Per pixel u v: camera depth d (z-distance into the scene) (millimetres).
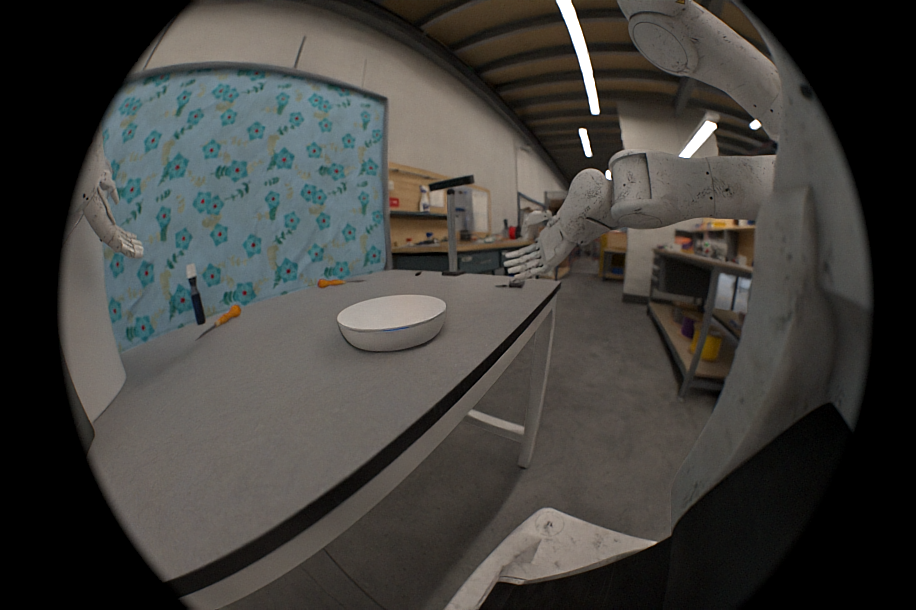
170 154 169
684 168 163
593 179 273
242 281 491
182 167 225
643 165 211
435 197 2209
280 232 578
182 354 199
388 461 136
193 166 258
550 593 111
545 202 5708
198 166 273
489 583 247
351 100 643
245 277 498
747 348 55
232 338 284
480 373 244
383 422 155
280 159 506
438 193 2236
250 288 517
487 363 256
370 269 929
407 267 1669
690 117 1639
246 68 239
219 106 242
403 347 267
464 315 387
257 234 510
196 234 332
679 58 77
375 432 145
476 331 321
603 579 77
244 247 480
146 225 169
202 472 62
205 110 206
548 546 288
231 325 346
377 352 265
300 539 75
